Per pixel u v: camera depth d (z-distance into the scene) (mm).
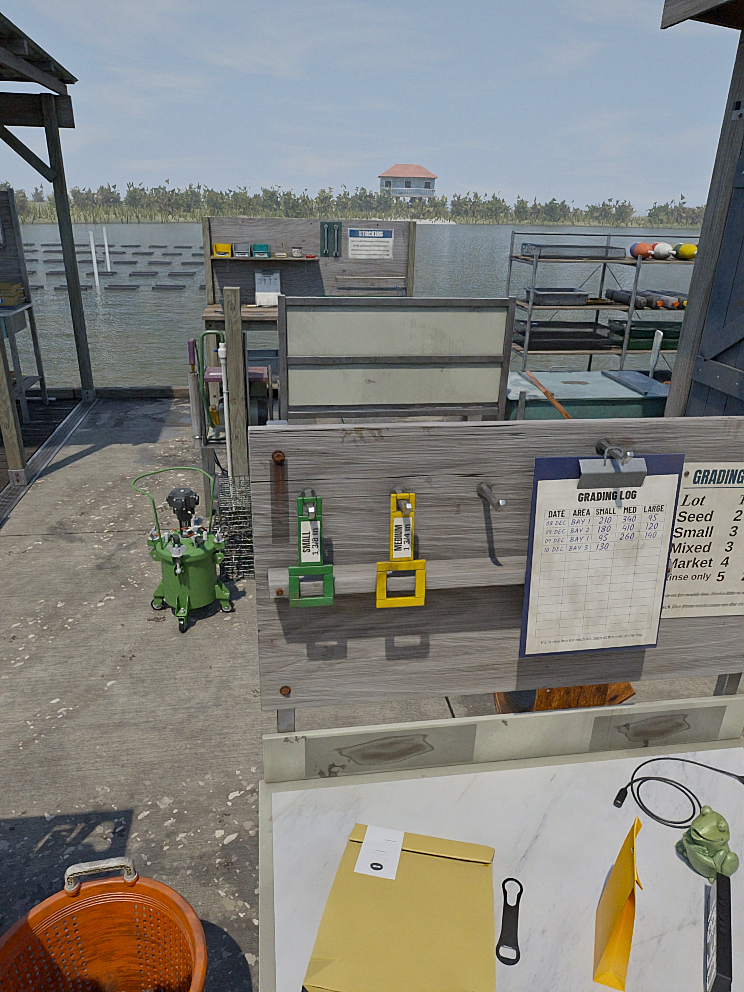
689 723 1279
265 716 2579
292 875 1025
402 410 3931
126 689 2700
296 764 1178
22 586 3383
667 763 1251
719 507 1090
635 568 1049
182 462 5004
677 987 892
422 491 1004
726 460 1060
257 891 1929
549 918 973
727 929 901
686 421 1023
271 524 989
